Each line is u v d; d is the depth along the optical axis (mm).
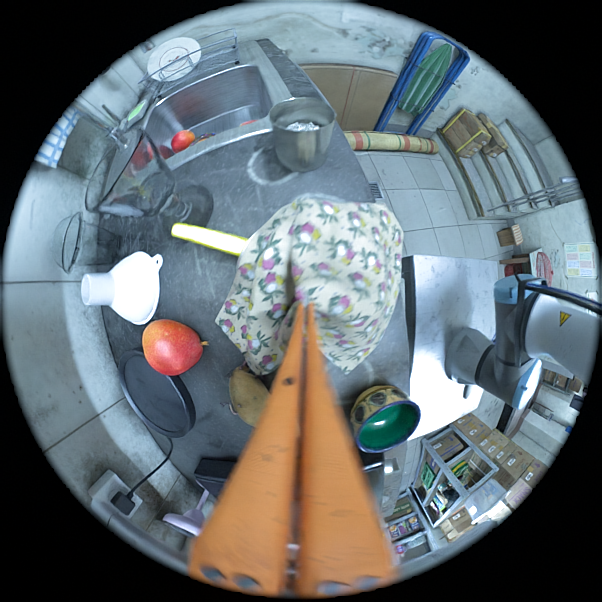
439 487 637
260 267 153
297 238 144
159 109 214
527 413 832
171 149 336
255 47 173
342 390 231
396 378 231
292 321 135
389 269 209
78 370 130
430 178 974
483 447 589
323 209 149
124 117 168
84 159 108
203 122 361
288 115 157
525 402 94
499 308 157
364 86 476
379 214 185
